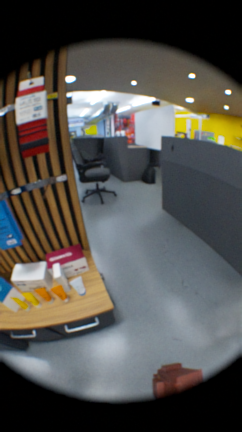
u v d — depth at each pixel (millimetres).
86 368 479
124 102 3852
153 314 830
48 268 556
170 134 2261
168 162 1483
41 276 516
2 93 206
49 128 397
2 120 283
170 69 978
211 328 620
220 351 422
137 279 1109
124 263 1265
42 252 676
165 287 1016
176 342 609
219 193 990
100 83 1696
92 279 638
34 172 464
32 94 187
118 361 538
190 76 1024
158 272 1152
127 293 1001
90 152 2815
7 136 342
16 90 239
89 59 795
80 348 611
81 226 697
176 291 969
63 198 579
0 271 619
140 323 780
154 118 2473
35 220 570
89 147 2742
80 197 2564
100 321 594
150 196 2477
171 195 1725
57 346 596
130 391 321
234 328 532
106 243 1503
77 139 2661
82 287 538
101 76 1384
